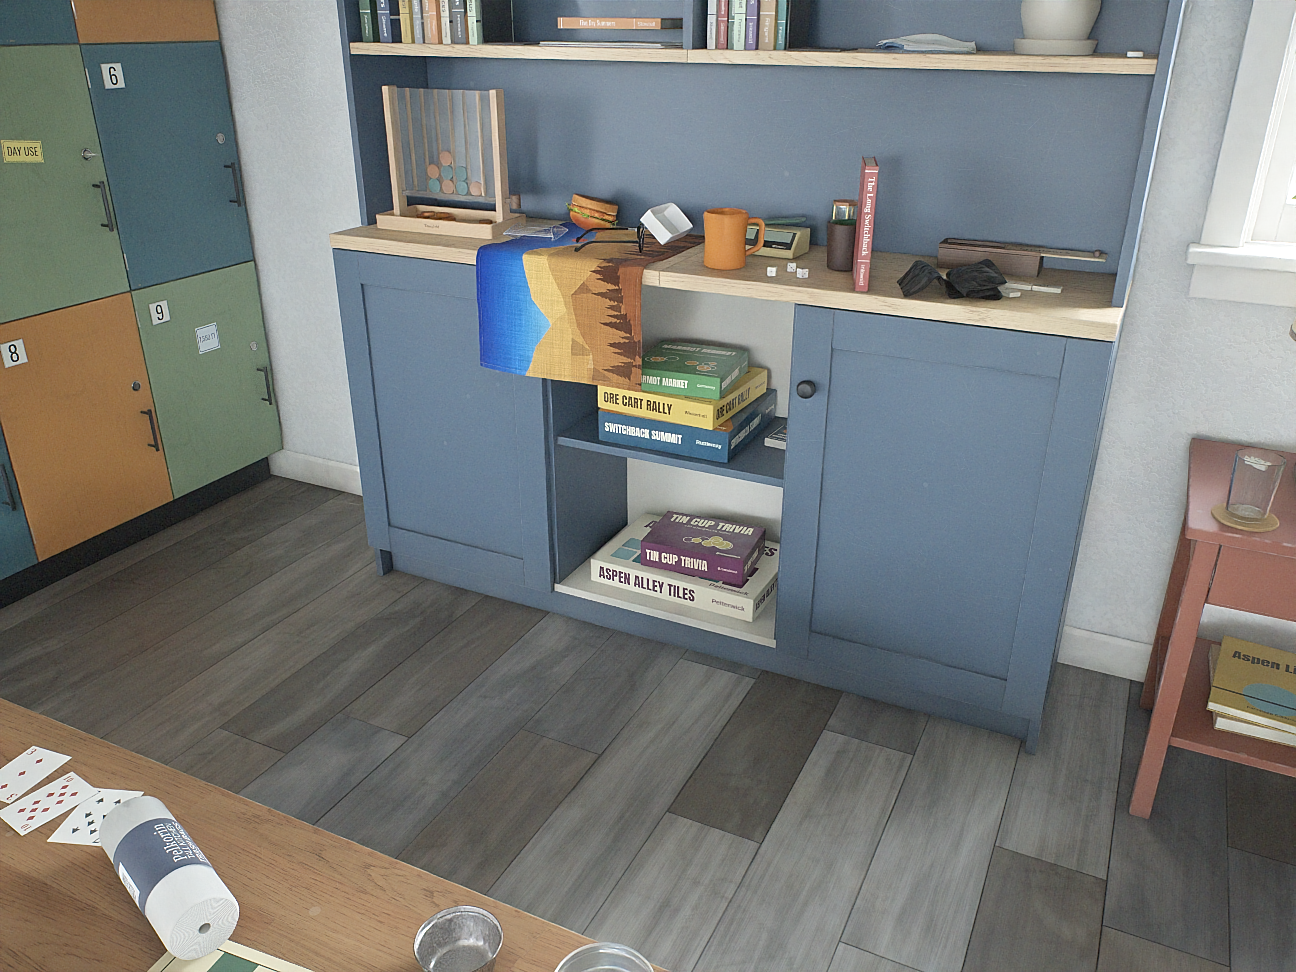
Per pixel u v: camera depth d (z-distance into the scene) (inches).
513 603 98.86
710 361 84.93
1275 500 66.79
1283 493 67.78
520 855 69.22
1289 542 61.43
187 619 95.93
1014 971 61.01
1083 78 72.62
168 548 108.62
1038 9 65.86
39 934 40.90
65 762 50.29
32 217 90.74
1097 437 70.25
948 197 79.51
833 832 71.33
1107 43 71.21
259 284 115.93
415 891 43.02
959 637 77.40
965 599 76.03
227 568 104.78
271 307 116.44
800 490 78.30
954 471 72.74
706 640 90.56
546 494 89.33
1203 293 74.65
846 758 78.45
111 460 102.38
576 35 87.78
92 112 93.89
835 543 79.04
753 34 72.63
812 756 78.64
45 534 97.47
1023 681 76.10
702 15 74.25
